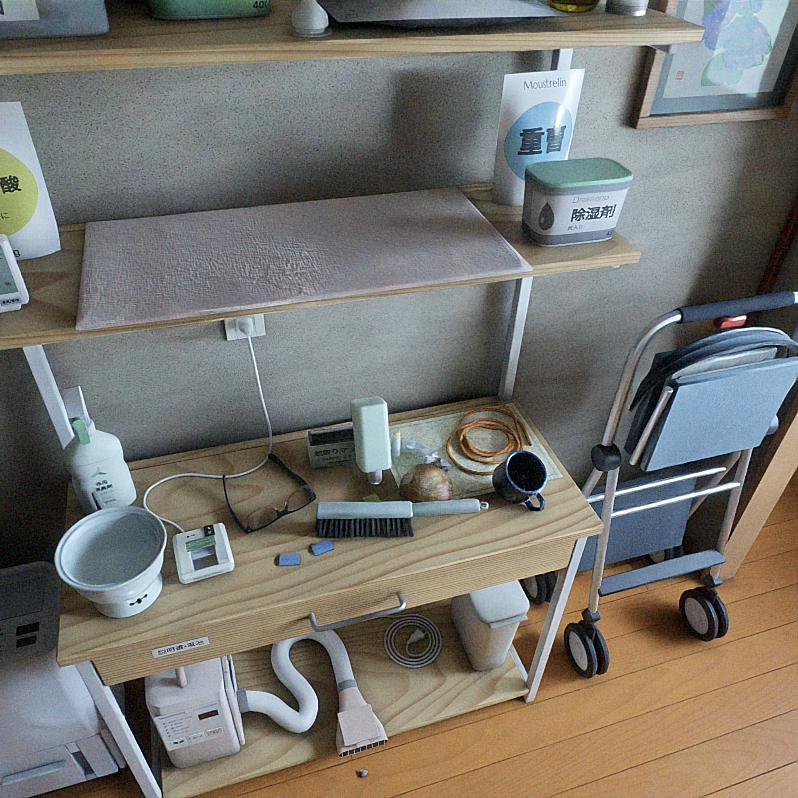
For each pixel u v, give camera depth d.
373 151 1.122
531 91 1.024
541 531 1.241
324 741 1.562
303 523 1.238
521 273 0.970
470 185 1.188
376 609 1.235
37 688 1.248
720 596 1.975
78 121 0.964
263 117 1.036
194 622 1.077
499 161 1.081
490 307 1.405
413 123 1.113
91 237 0.986
